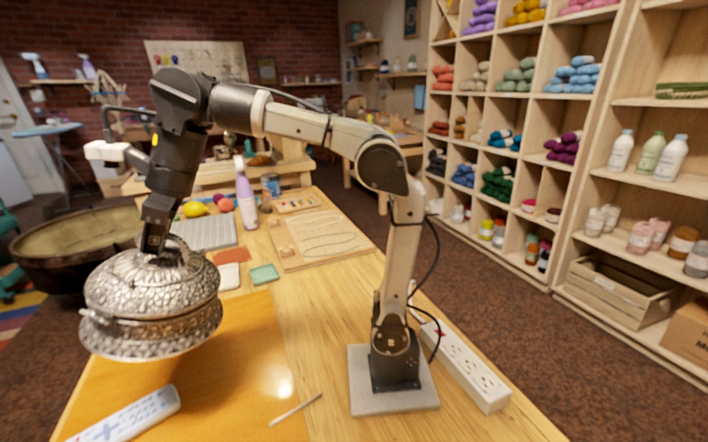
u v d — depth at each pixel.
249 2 4.280
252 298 0.829
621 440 1.184
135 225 2.394
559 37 1.667
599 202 1.705
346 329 0.720
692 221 1.466
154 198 0.386
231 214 1.329
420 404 0.536
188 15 4.088
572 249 1.784
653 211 1.590
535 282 2.038
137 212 2.367
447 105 2.746
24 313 1.981
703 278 1.310
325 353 0.658
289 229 1.180
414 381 0.573
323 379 0.600
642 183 1.373
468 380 0.550
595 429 1.220
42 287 1.743
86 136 4.167
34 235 1.964
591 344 1.595
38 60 3.741
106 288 0.405
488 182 2.250
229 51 4.376
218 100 0.369
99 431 0.500
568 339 1.629
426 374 0.590
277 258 1.020
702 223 1.438
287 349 0.671
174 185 0.404
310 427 0.517
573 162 1.631
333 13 4.725
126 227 2.379
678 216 1.507
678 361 1.382
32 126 3.927
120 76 4.064
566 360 1.511
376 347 0.511
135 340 0.416
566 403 1.316
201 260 0.500
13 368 1.595
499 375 0.595
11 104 3.801
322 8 4.643
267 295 0.839
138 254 0.457
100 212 2.272
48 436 1.277
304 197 1.501
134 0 3.847
